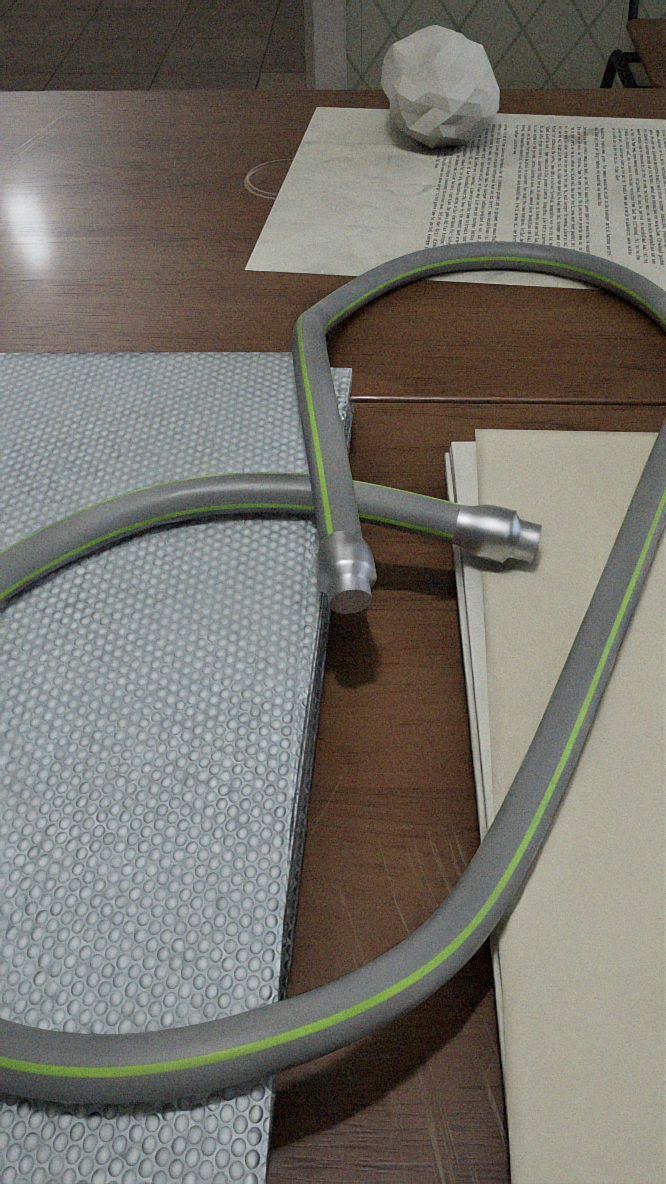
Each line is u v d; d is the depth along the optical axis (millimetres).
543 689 426
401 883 398
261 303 704
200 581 447
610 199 803
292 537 465
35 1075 287
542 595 464
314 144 888
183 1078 287
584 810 386
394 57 839
